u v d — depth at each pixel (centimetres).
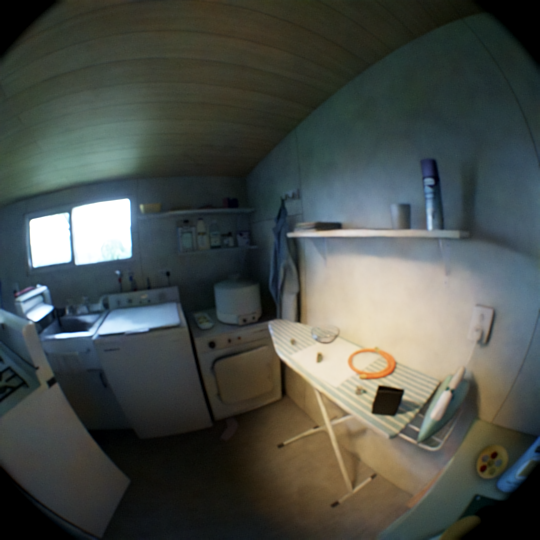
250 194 186.4
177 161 137.0
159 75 54.9
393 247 72.7
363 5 24.5
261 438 116.6
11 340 38.9
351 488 61.4
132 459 79.2
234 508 57.4
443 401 32.2
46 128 47.9
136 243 153.7
